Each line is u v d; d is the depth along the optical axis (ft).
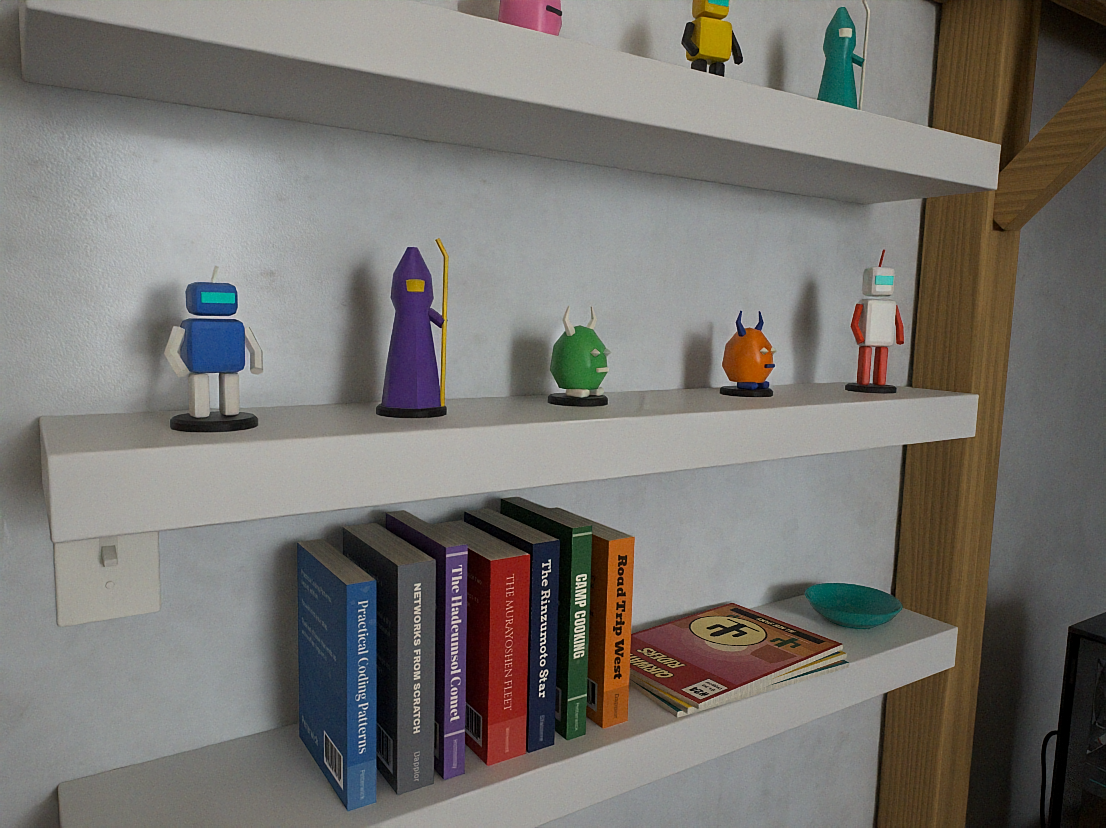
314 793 1.999
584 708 2.295
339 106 1.971
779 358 3.269
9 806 1.964
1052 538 4.705
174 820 1.882
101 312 1.951
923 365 3.684
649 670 2.597
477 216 2.465
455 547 2.008
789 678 2.653
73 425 1.780
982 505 3.656
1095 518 4.978
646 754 2.335
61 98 1.858
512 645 2.135
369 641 1.911
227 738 2.233
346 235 2.253
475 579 2.145
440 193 2.391
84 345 1.939
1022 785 4.854
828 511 3.552
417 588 1.964
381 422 1.942
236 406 1.822
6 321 1.850
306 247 2.197
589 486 2.817
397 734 1.982
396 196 2.319
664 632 2.909
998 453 3.680
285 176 2.147
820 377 3.420
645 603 3.023
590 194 2.681
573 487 2.780
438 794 2.007
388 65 1.696
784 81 3.107
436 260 2.409
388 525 2.306
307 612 2.136
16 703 1.947
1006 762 4.711
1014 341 4.231
